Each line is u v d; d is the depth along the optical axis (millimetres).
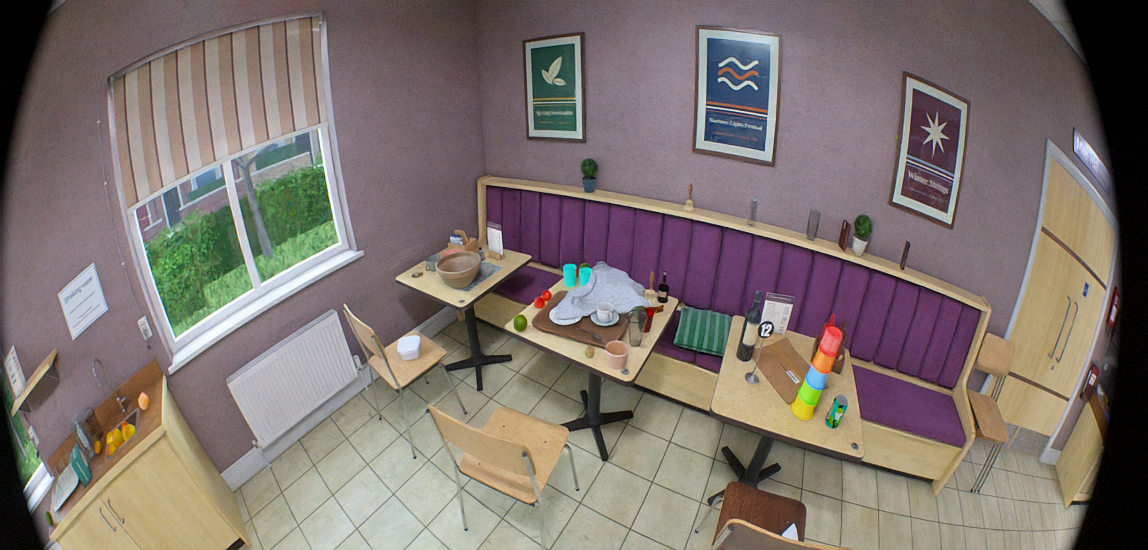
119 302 757
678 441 1984
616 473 1839
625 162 2385
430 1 2140
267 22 1276
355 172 2060
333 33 1619
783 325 1487
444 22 2313
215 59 1041
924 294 1324
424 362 1972
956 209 1093
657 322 1712
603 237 2538
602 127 2378
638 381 2283
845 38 1255
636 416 2182
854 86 1336
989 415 891
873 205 1500
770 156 1799
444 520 1596
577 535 1541
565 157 2640
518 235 2996
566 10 2150
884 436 1352
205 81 1032
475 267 2006
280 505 1479
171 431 882
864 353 1647
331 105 1789
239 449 1526
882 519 1188
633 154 2329
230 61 1130
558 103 2476
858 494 1386
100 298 619
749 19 1553
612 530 1551
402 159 2365
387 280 2482
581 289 1982
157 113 813
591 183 2454
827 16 1267
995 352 948
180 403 1147
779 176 1820
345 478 1740
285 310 1793
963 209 1066
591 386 1971
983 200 933
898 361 1512
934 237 1266
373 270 2356
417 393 2392
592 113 2377
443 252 2531
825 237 1762
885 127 1296
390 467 1850
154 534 617
